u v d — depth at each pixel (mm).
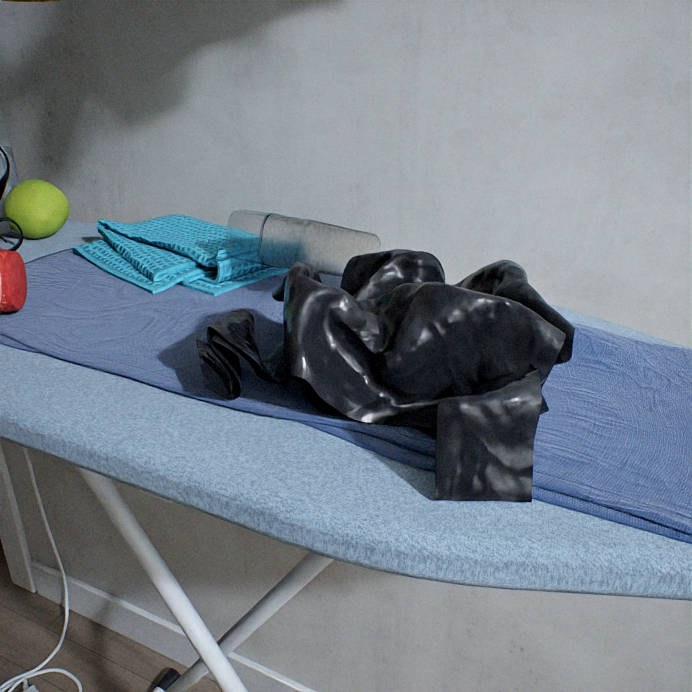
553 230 624
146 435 387
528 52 574
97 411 412
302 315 385
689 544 309
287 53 676
